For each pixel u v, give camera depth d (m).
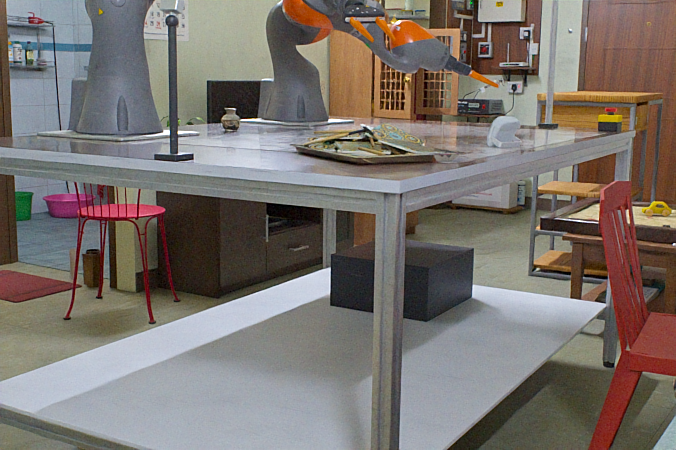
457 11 6.978
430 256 3.171
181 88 4.413
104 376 2.434
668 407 2.904
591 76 6.787
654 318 2.404
